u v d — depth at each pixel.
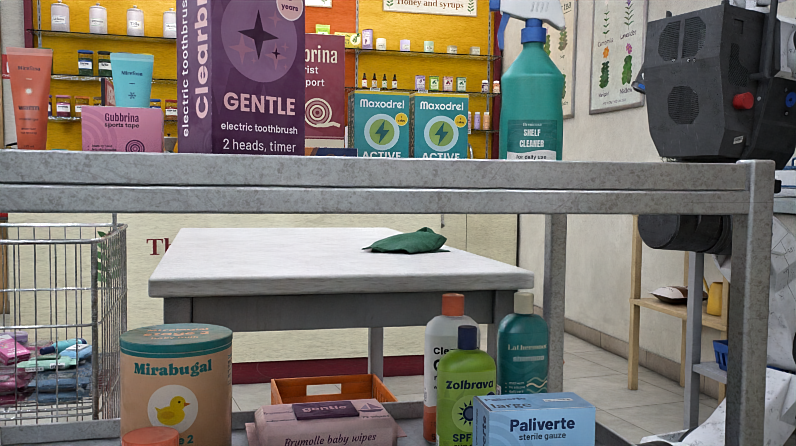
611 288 4.090
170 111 4.973
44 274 3.131
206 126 0.695
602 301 4.185
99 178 0.581
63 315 3.158
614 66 4.036
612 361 3.879
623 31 3.949
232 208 0.605
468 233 5.219
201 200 0.599
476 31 5.577
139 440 0.774
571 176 0.670
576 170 0.671
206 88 0.692
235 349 3.328
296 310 1.189
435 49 5.516
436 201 0.643
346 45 5.188
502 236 5.278
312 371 3.429
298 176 0.615
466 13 5.543
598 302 4.228
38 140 0.885
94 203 0.581
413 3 5.448
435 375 0.995
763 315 0.722
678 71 1.583
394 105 0.978
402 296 1.227
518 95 0.981
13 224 1.886
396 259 1.399
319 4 5.297
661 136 1.658
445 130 0.995
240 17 0.703
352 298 1.208
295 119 0.752
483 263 1.351
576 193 0.672
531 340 1.022
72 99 4.984
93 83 5.006
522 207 0.661
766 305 0.722
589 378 3.538
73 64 4.971
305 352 3.400
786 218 2.129
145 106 0.914
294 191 0.615
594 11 4.246
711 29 1.511
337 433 0.937
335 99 0.961
